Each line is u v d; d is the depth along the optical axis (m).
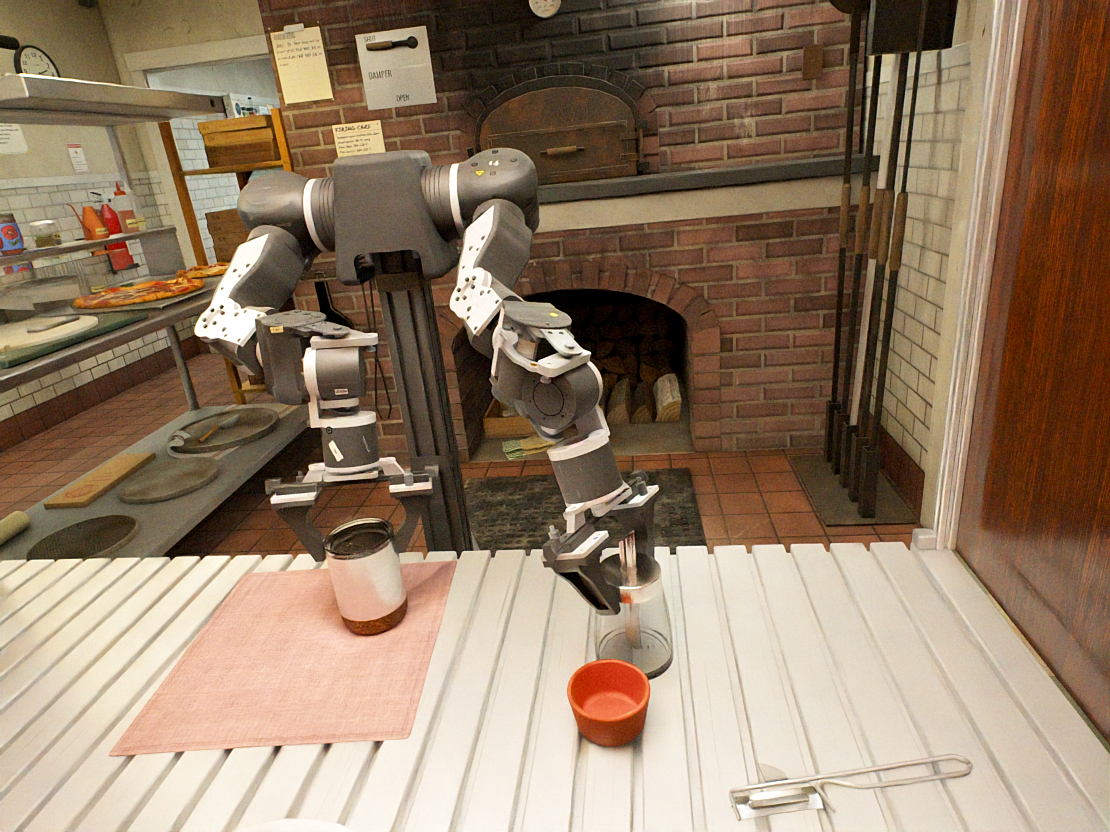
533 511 2.475
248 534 2.548
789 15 2.427
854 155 2.464
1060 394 0.552
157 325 2.018
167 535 2.073
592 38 2.521
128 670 0.707
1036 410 0.587
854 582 0.724
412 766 0.559
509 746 0.568
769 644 0.649
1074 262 0.526
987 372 0.668
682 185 2.411
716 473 2.632
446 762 0.559
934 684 0.584
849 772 0.510
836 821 0.479
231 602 0.802
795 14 2.424
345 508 2.667
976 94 1.683
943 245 1.949
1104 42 0.481
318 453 3.223
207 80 5.693
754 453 2.761
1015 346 0.615
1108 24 0.476
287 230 0.910
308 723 0.613
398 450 2.970
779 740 0.547
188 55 4.582
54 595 0.857
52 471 3.347
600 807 0.507
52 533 2.130
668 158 2.643
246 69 6.291
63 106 2.093
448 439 1.047
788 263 2.507
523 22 2.526
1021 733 0.531
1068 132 0.525
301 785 0.553
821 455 2.664
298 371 0.718
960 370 0.686
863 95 2.536
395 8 2.555
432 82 2.633
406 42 2.556
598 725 0.543
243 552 2.427
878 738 0.539
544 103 2.584
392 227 0.887
